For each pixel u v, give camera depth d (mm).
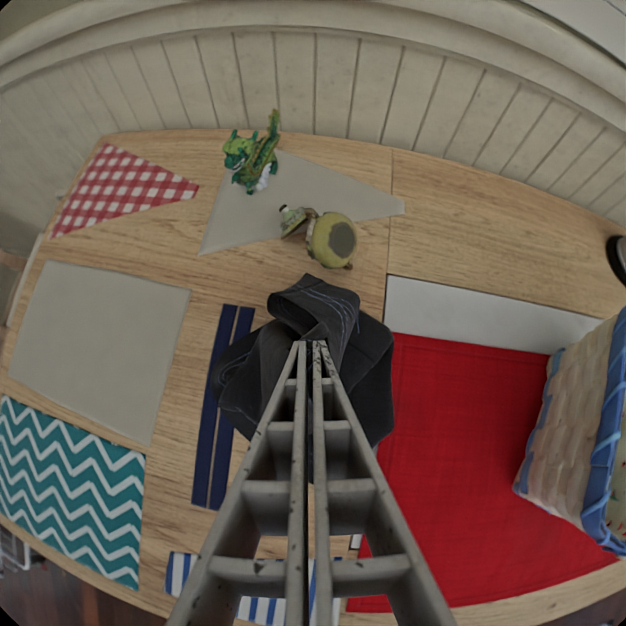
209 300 267
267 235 288
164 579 185
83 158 415
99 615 623
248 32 224
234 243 284
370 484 51
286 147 327
